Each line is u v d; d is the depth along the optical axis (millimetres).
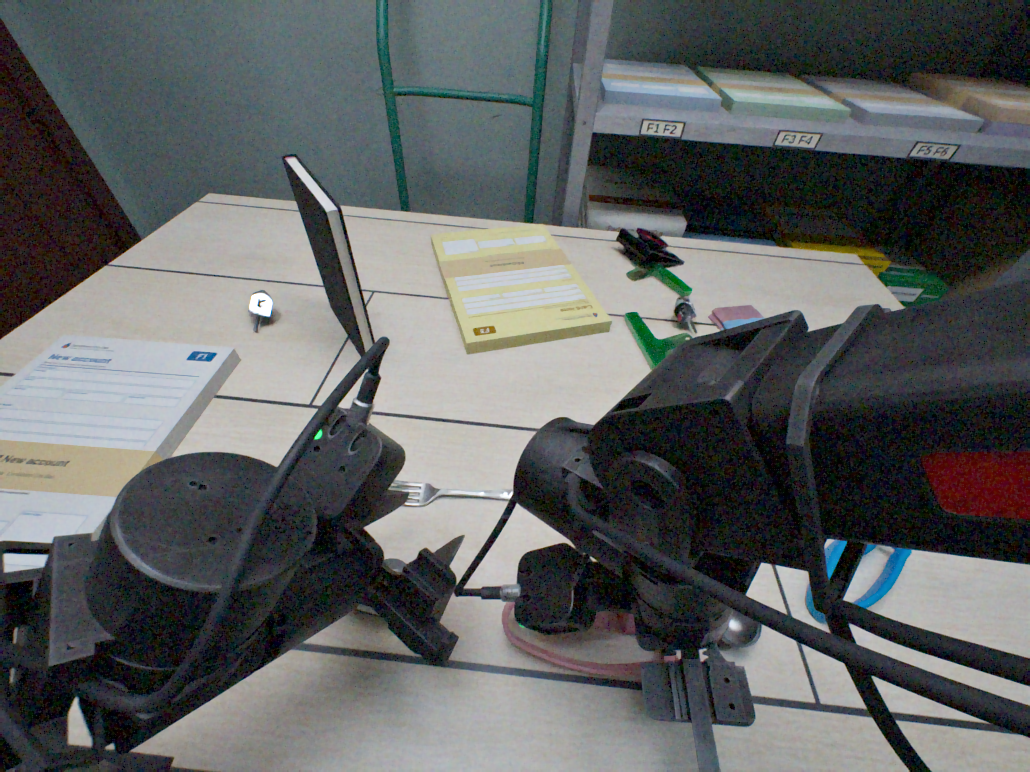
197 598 127
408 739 290
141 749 279
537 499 227
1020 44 923
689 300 600
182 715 166
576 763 287
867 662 92
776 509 119
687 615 201
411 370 532
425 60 1052
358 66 1070
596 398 517
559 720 302
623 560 195
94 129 1224
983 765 298
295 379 511
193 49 1068
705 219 1053
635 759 290
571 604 245
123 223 1324
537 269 672
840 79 934
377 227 779
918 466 91
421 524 395
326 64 1072
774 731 304
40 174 1105
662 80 825
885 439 93
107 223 1289
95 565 131
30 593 159
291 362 530
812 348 122
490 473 437
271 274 658
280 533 155
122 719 156
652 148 1162
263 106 1151
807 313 665
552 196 1275
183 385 469
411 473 432
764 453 130
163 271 648
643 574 190
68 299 590
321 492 203
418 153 1212
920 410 86
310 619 210
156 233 722
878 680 329
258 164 1265
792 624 105
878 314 120
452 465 441
